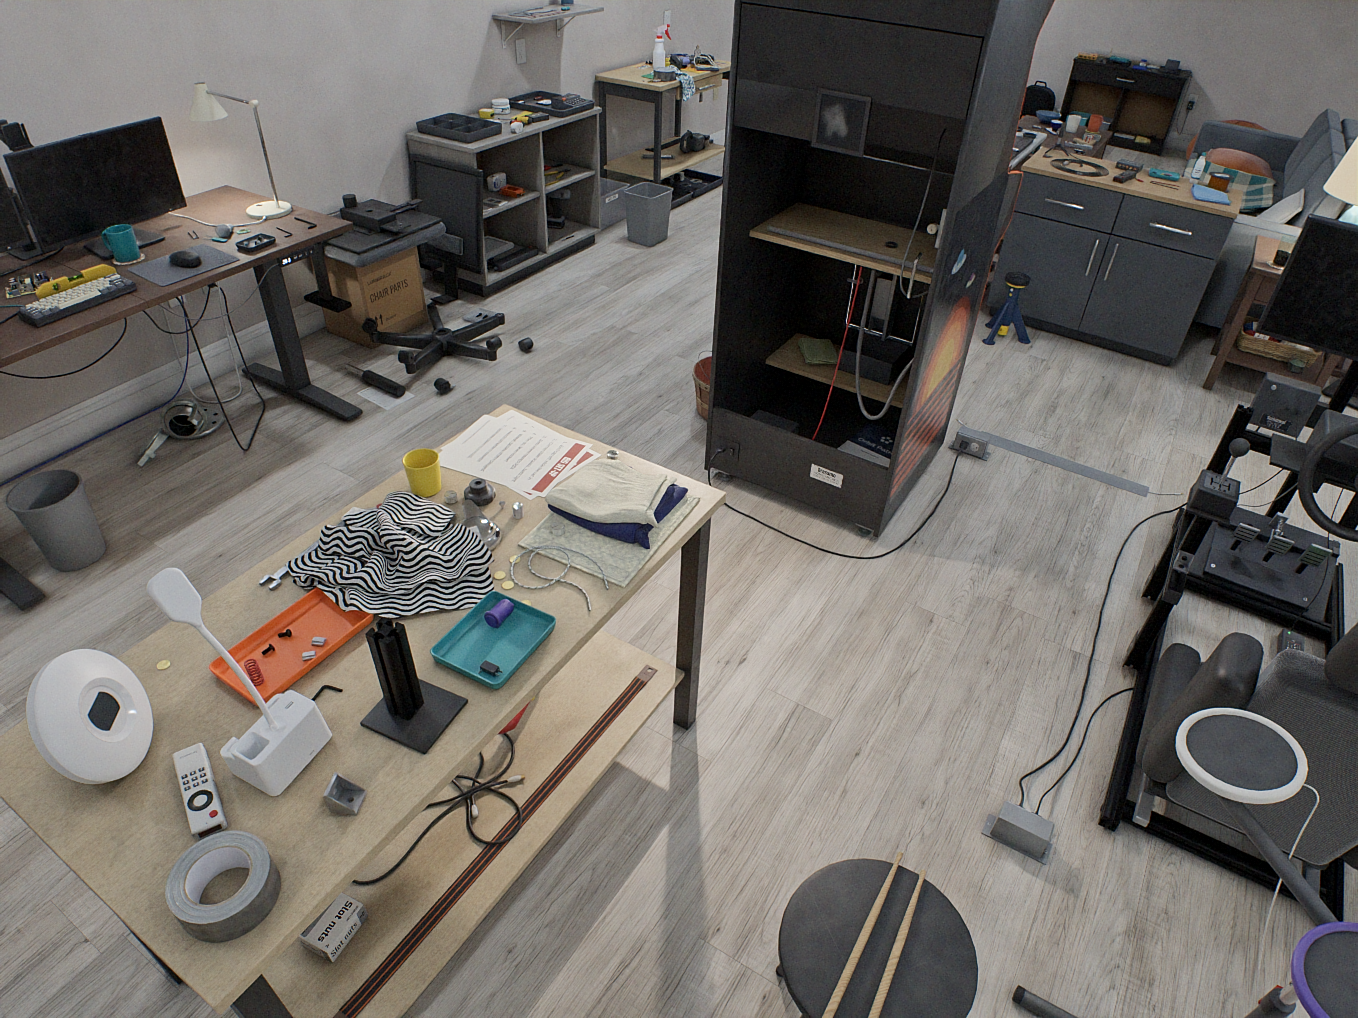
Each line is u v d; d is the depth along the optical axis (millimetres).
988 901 1843
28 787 1141
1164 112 6934
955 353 2761
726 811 1997
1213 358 3966
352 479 2941
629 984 1679
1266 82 6464
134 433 3110
